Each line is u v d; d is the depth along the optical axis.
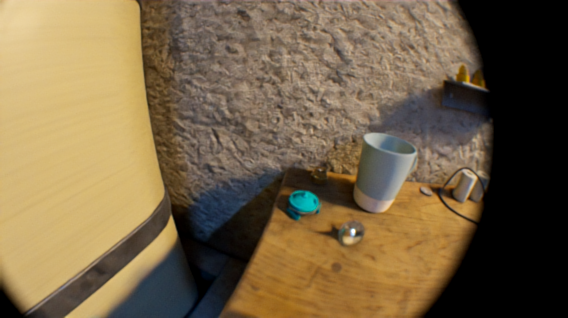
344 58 0.226
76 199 0.134
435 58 0.136
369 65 0.207
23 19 0.064
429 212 0.129
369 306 0.070
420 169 0.193
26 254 0.073
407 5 0.134
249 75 0.315
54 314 0.071
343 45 0.220
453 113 0.136
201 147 0.429
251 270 0.135
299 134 0.301
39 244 0.089
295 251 0.149
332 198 0.218
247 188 0.401
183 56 0.370
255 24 0.272
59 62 0.107
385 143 0.191
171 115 0.445
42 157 0.103
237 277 0.436
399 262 0.094
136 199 0.207
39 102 0.097
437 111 0.158
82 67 0.129
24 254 0.072
